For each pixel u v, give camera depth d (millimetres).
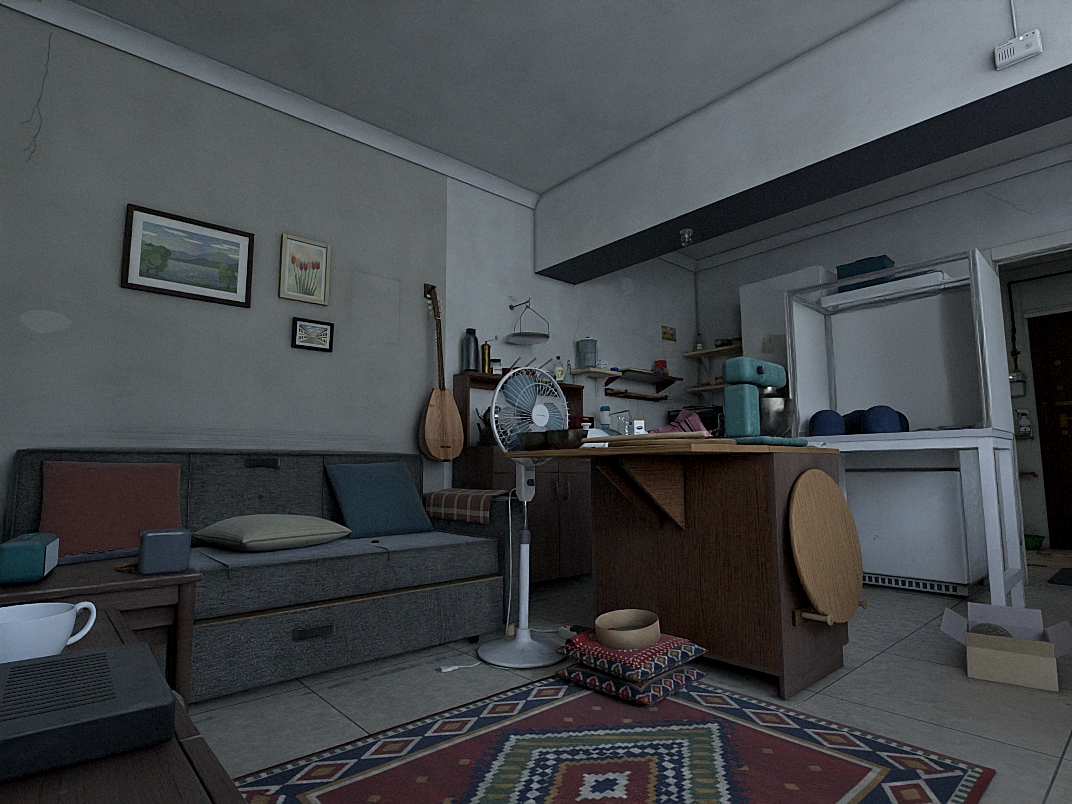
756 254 4895
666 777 1343
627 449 1734
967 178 3745
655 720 1650
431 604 2234
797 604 1899
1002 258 3623
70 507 1892
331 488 2674
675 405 4956
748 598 1907
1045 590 3310
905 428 3082
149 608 1167
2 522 2085
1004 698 1784
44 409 2192
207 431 2558
